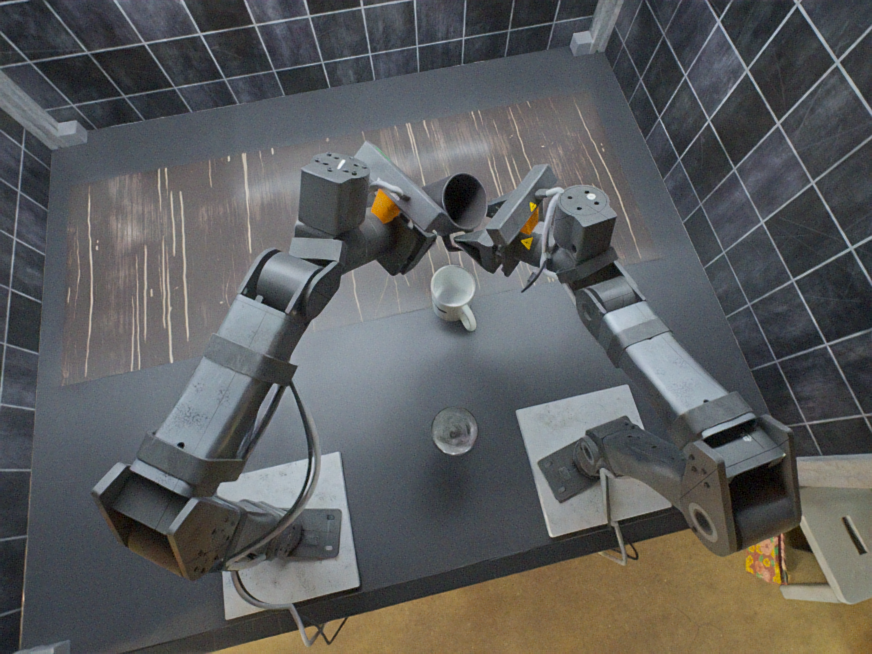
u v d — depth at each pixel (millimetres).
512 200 584
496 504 798
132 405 856
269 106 1088
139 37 897
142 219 986
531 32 1087
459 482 810
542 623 1415
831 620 1416
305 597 740
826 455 745
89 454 827
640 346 495
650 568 1464
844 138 610
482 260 662
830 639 1399
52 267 951
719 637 1402
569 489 783
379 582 759
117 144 1053
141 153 1044
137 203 1000
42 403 858
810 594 1337
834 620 1416
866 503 1313
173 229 978
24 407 833
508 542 778
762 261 790
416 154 1040
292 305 414
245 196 1005
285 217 987
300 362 882
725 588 1445
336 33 980
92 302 923
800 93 657
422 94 1098
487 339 896
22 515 783
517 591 1444
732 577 1455
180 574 400
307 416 453
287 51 994
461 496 802
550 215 568
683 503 464
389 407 853
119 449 830
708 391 446
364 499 801
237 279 939
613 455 635
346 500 791
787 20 653
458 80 1112
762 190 758
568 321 908
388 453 826
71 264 951
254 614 744
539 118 1072
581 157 1036
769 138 724
